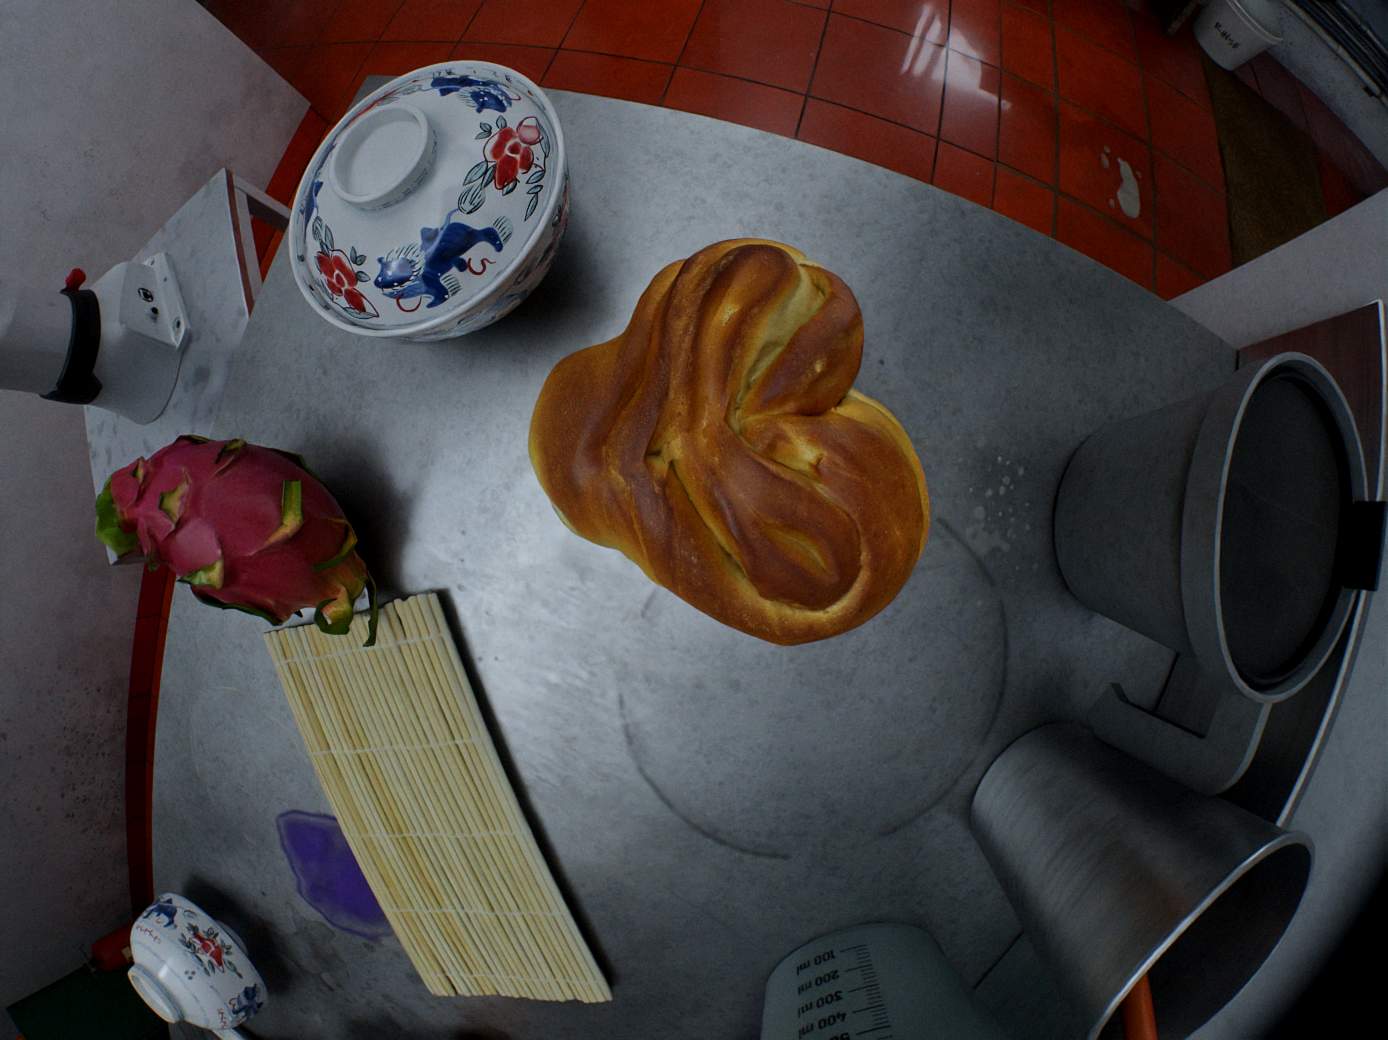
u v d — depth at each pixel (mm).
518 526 229
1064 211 910
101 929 1032
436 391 246
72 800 1010
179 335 517
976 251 196
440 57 1345
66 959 815
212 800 256
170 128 954
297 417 264
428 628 222
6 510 816
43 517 922
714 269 183
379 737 224
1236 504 87
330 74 1451
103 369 437
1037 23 950
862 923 167
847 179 213
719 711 200
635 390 184
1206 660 79
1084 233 893
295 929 232
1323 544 68
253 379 275
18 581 862
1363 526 53
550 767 213
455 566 234
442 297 174
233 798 251
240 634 259
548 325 237
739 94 1124
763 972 173
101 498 176
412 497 242
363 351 258
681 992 180
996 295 192
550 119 178
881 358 202
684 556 170
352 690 229
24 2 486
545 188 174
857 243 210
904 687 183
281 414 267
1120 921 58
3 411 774
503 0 1327
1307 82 581
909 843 170
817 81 1084
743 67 1130
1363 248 65
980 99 982
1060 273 185
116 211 912
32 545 897
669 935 188
